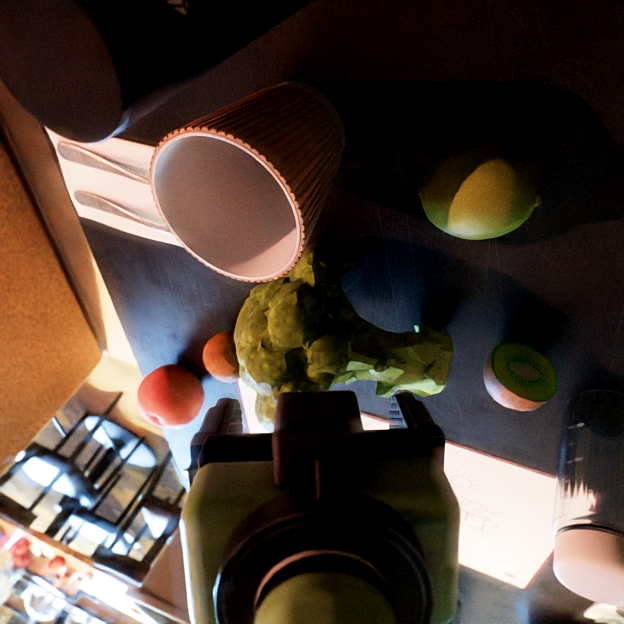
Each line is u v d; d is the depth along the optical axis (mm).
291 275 390
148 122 420
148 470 3418
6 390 1134
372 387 539
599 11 255
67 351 1285
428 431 212
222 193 356
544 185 324
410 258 405
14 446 1200
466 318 423
